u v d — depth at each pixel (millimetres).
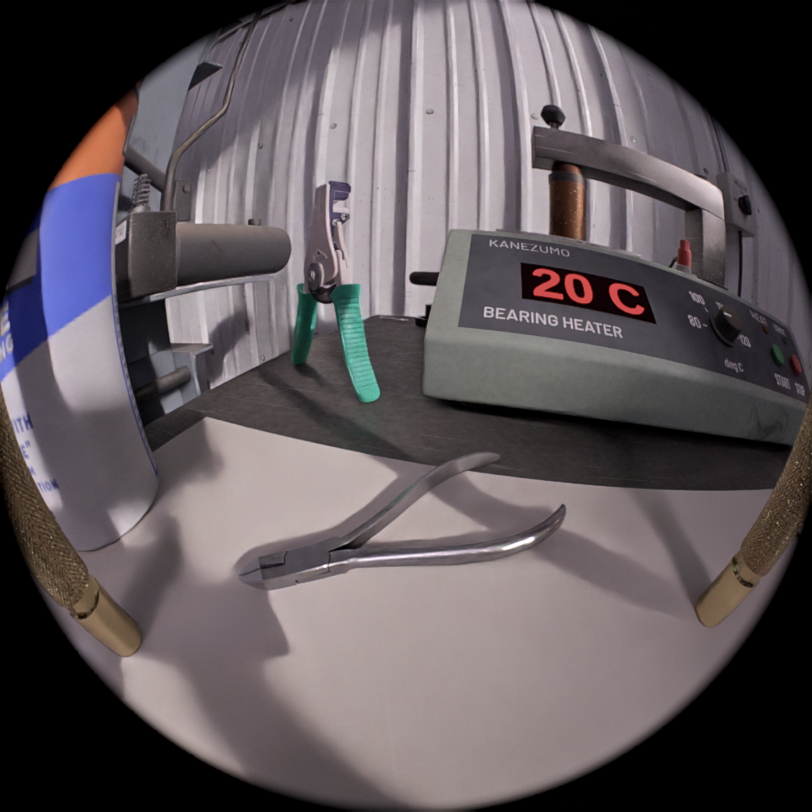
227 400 219
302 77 447
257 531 105
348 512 120
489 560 94
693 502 108
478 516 119
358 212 594
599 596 76
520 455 163
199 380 924
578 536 104
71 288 52
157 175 218
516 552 95
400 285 639
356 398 229
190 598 69
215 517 107
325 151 542
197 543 93
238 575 80
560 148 227
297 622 72
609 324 170
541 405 182
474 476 144
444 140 484
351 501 126
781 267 273
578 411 176
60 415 55
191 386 429
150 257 240
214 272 363
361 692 53
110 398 81
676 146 307
